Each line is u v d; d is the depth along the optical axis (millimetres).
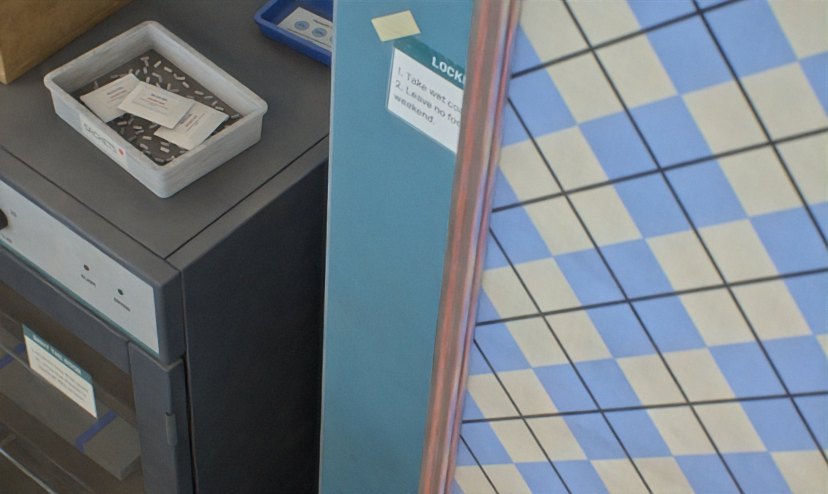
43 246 1512
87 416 2055
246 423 1686
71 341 1835
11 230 1539
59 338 1837
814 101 794
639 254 944
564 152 933
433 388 1136
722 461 1008
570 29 872
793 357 911
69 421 2048
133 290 1440
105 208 1463
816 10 762
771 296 894
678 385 992
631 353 1003
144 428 1604
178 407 1545
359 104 1239
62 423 2046
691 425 1007
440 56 1142
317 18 1653
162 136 1500
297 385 1739
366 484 1592
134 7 1660
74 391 1689
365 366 1461
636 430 1046
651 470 1061
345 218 1343
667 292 947
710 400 980
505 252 1024
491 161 969
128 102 1513
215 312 1506
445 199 1236
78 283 1508
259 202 1479
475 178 968
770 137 826
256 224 1481
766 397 946
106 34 1628
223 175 1501
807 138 811
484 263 1045
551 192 961
